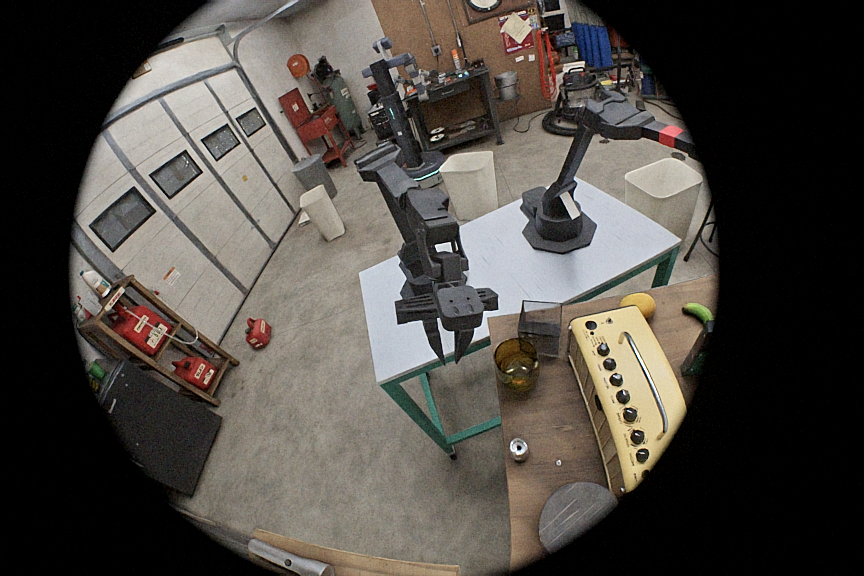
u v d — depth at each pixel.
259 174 3.548
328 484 1.347
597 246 0.751
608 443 0.351
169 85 2.430
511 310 0.721
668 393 0.315
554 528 0.296
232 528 1.300
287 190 4.042
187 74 2.708
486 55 3.256
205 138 2.816
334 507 1.254
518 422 0.485
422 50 3.304
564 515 0.302
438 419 1.202
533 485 0.407
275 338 2.336
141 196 2.102
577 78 2.656
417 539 1.047
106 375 1.324
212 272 2.663
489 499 1.067
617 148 2.397
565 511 0.306
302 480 1.406
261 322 2.345
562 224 0.766
